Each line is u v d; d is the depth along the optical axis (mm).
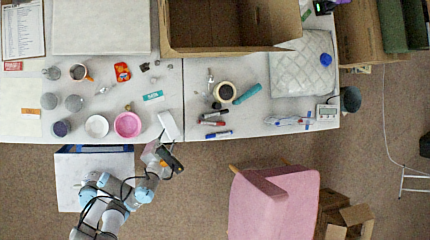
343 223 1390
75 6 1220
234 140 1961
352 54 1273
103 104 1226
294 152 1962
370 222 1374
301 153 1962
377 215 1935
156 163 942
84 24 1216
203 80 1239
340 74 2005
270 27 956
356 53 1240
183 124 1233
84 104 1224
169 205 1926
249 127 1230
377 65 2019
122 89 1231
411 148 1980
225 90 1175
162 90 1233
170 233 1912
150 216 1918
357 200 1943
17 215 1900
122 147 1627
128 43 1214
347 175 1956
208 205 1929
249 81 1242
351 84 2003
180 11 1247
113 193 888
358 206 1449
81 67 1226
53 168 1928
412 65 2030
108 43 1213
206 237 1913
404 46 939
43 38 1234
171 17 1244
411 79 2021
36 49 1230
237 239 1430
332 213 1567
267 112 1235
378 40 1091
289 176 1514
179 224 1918
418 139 1986
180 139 1222
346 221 1369
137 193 834
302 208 1499
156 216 1919
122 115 1210
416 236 1920
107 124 1199
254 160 1954
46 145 1937
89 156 1217
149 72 1237
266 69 1247
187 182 1938
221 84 1185
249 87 1241
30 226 1896
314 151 1965
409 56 1092
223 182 1941
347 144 1972
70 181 1208
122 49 1212
